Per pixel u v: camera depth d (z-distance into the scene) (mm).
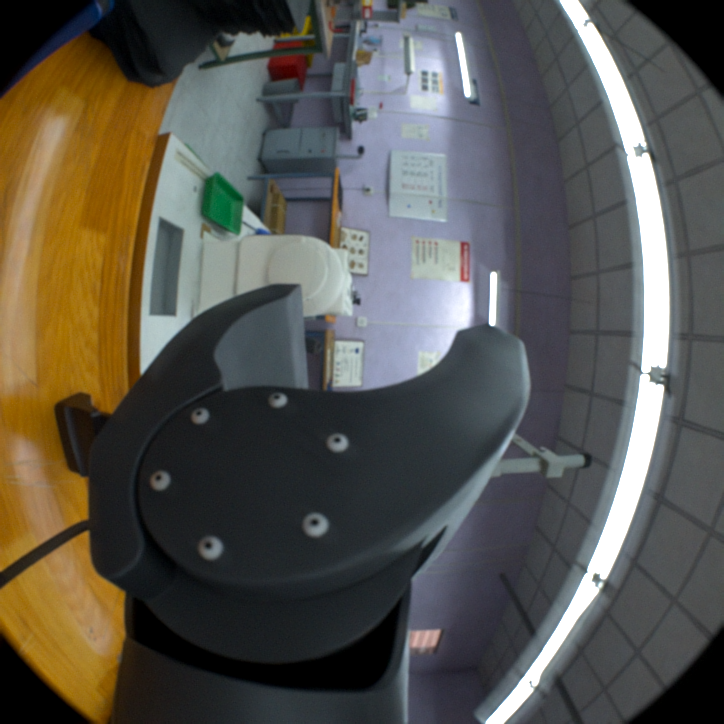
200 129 1525
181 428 58
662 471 1616
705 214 1135
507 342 102
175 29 172
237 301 108
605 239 2411
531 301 3126
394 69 2864
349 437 59
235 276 555
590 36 945
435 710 2857
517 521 3369
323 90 2909
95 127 212
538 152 2947
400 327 3170
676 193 1374
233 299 110
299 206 3062
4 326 161
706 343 1296
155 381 68
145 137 308
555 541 2880
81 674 140
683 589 998
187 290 517
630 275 2112
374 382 3223
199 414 60
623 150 1847
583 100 2165
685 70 675
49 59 92
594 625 1761
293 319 128
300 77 2453
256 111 2300
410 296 3140
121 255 328
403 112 2921
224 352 85
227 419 61
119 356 348
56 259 219
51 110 138
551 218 3030
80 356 274
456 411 65
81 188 228
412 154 2983
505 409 67
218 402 64
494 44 2760
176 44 190
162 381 68
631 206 1947
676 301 1585
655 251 1097
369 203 3054
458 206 3043
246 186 2473
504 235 3063
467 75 2384
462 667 3683
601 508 2268
